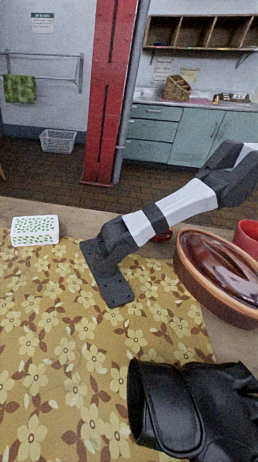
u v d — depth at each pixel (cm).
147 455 30.9
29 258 57.8
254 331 45.0
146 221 46.5
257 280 43.1
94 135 211.9
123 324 44.6
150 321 45.3
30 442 31.3
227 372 35.1
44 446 31.0
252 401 32.5
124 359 39.6
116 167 230.8
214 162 46.5
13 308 46.4
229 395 32.9
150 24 248.3
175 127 245.7
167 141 255.8
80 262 57.5
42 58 288.8
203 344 42.3
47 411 33.7
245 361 40.6
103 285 50.8
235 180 41.5
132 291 49.8
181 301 49.3
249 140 238.4
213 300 45.2
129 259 58.9
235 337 43.8
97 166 229.3
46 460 30.1
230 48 224.4
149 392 31.3
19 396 35.0
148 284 52.7
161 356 40.3
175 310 47.5
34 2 258.6
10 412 33.5
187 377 34.0
